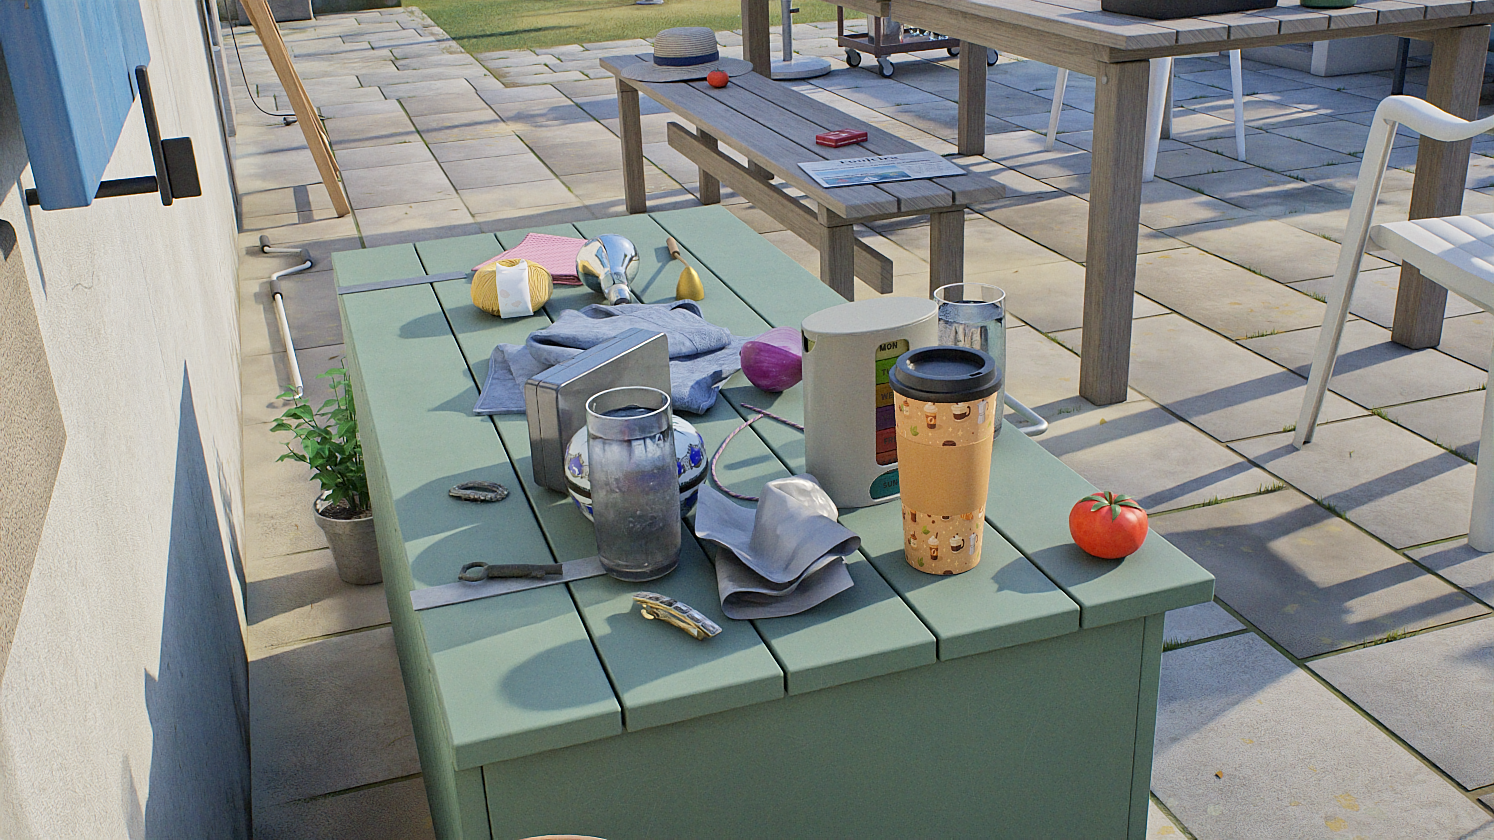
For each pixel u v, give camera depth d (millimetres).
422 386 1498
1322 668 1981
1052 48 2840
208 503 1920
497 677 982
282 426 2280
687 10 8907
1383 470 2542
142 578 1210
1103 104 2656
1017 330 3293
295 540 2474
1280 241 3847
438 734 1053
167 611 1331
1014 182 4564
